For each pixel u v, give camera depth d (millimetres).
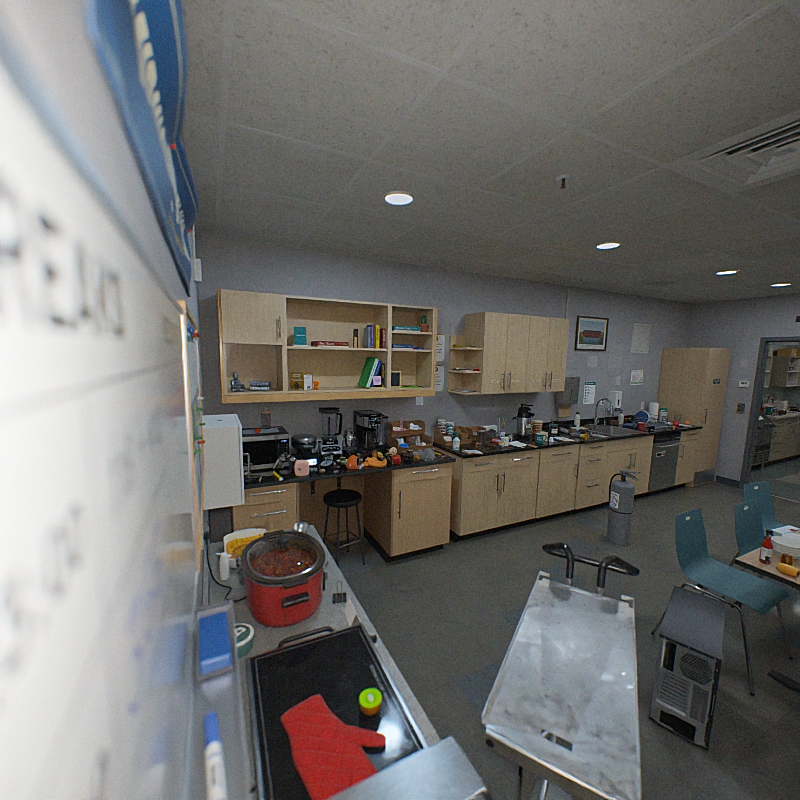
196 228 2720
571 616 1330
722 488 5406
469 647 2365
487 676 2152
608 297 4987
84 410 166
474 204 2207
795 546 2082
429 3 952
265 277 3102
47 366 131
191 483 836
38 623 115
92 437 175
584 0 936
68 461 145
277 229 2714
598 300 4908
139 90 394
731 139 1507
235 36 1061
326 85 1250
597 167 1754
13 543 104
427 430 3994
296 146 1624
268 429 3117
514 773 1650
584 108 1343
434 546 3526
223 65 1168
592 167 1755
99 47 250
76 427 155
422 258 3454
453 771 610
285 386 2978
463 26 1017
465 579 3088
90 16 234
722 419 5586
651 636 2485
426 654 2303
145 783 247
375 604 2758
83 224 177
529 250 3132
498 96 1286
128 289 271
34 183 127
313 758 796
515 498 3871
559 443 4029
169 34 477
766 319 5093
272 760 807
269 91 1283
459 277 3927
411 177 1887
